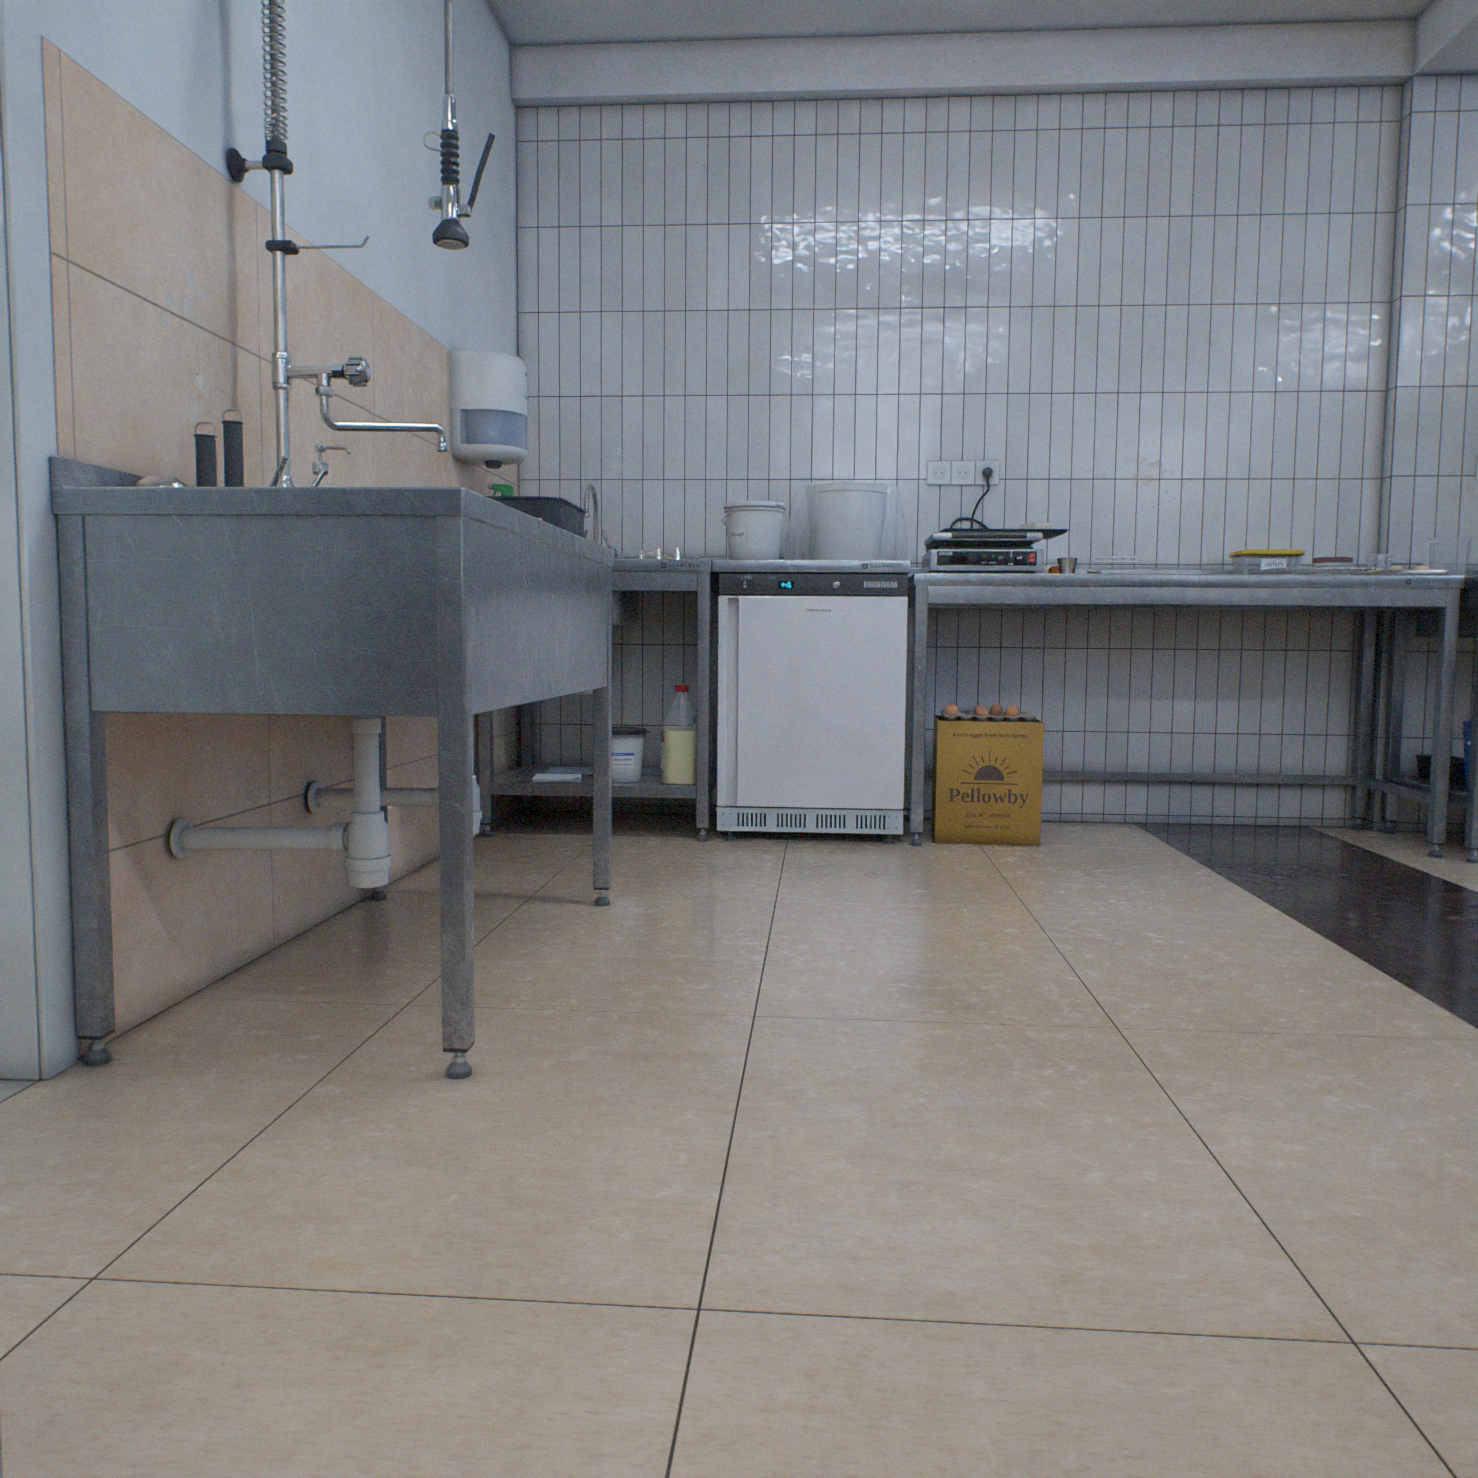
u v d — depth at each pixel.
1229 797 4.275
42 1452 0.948
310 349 2.604
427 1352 1.084
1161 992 2.221
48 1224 1.313
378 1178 1.431
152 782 2.015
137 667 1.743
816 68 4.110
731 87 4.136
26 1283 1.194
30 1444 0.957
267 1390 1.028
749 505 3.836
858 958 2.439
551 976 2.290
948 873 3.340
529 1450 0.955
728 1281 1.208
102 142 1.852
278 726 2.477
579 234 4.286
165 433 2.039
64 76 1.758
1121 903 2.976
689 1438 0.971
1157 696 4.265
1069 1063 1.842
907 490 4.272
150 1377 1.044
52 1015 1.744
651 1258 1.252
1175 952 2.509
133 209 1.936
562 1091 1.710
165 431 2.039
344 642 1.717
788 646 3.755
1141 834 4.051
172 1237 1.287
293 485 2.302
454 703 1.707
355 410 2.856
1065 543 4.245
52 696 1.733
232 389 2.266
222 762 2.249
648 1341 1.104
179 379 2.081
